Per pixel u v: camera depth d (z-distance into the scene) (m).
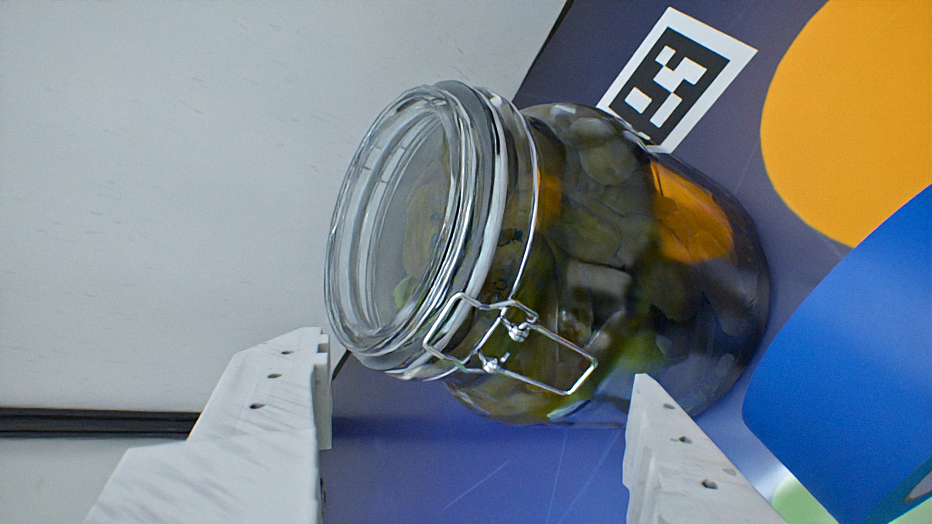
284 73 0.352
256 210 0.414
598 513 0.271
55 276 0.390
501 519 0.327
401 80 0.382
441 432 0.400
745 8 0.269
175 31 0.313
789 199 0.229
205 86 0.342
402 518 0.416
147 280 0.419
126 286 0.417
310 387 0.078
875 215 0.201
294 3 0.322
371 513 0.457
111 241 0.387
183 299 0.447
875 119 0.209
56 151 0.332
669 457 0.068
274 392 0.076
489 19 0.379
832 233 0.212
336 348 0.574
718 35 0.278
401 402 0.459
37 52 0.296
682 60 0.293
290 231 0.443
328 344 0.097
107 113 0.326
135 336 0.463
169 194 0.381
